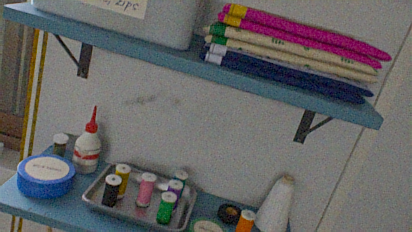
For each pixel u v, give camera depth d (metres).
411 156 0.697
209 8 0.654
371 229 0.755
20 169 0.625
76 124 0.756
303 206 0.756
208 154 0.744
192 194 0.722
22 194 0.619
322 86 0.497
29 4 0.529
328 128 0.698
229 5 0.465
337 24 0.638
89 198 0.643
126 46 0.486
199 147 0.741
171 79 0.703
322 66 0.487
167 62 0.486
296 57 0.491
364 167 0.715
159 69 0.699
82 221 0.599
